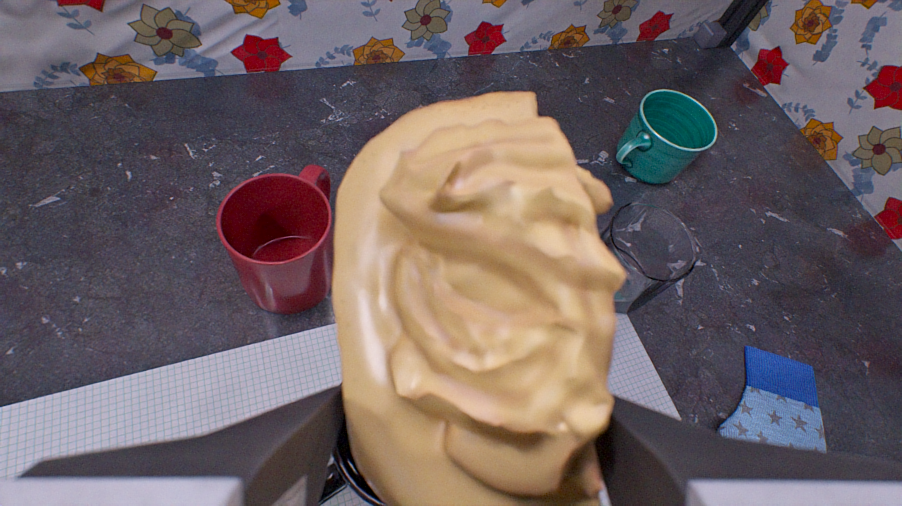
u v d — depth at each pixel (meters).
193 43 0.494
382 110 0.556
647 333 0.476
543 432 0.102
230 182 0.472
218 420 0.368
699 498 0.067
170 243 0.430
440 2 0.548
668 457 0.080
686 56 0.723
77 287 0.397
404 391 0.114
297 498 0.094
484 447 0.112
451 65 0.616
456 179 0.107
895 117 0.579
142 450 0.083
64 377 0.364
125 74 0.499
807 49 0.655
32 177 0.437
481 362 0.108
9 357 0.363
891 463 0.078
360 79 0.574
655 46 0.721
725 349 0.483
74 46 0.459
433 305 0.117
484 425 0.108
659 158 0.534
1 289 0.386
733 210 0.582
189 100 0.511
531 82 0.629
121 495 0.068
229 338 0.399
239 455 0.081
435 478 0.119
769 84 0.712
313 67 0.567
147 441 0.353
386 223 0.127
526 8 0.595
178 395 0.371
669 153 0.523
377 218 0.127
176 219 0.442
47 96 0.481
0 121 0.458
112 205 0.438
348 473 0.297
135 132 0.480
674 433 0.092
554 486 0.104
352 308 0.125
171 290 0.410
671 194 0.576
